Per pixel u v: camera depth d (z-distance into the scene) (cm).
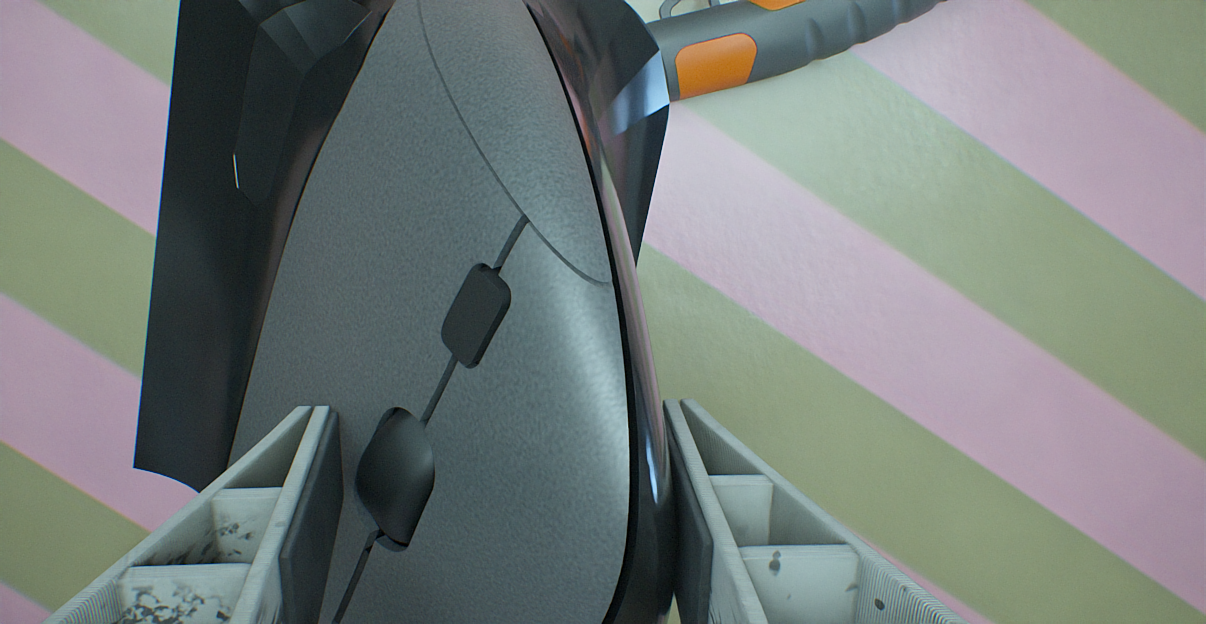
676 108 27.9
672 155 28.1
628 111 16.9
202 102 15.2
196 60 15.1
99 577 9.9
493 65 12.9
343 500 14.4
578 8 16.2
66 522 29.1
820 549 10.7
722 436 13.0
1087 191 28.5
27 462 28.8
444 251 12.3
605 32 16.5
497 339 11.7
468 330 11.9
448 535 12.9
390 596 14.4
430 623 14.1
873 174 28.3
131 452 28.9
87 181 27.8
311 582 11.7
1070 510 29.8
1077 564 30.0
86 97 27.5
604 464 11.1
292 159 14.7
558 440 11.3
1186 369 29.3
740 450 12.7
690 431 13.9
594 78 16.1
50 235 28.0
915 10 26.1
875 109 28.1
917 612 9.9
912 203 28.4
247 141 15.2
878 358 29.0
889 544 29.8
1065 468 29.6
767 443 29.3
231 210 15.5
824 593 10.7
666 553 11.4
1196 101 28.2
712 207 28.3
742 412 29.1
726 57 25.8
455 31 13.4
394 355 13.0
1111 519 29.9
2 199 27.8
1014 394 29.3
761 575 10.6
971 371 29.1
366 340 13.4
